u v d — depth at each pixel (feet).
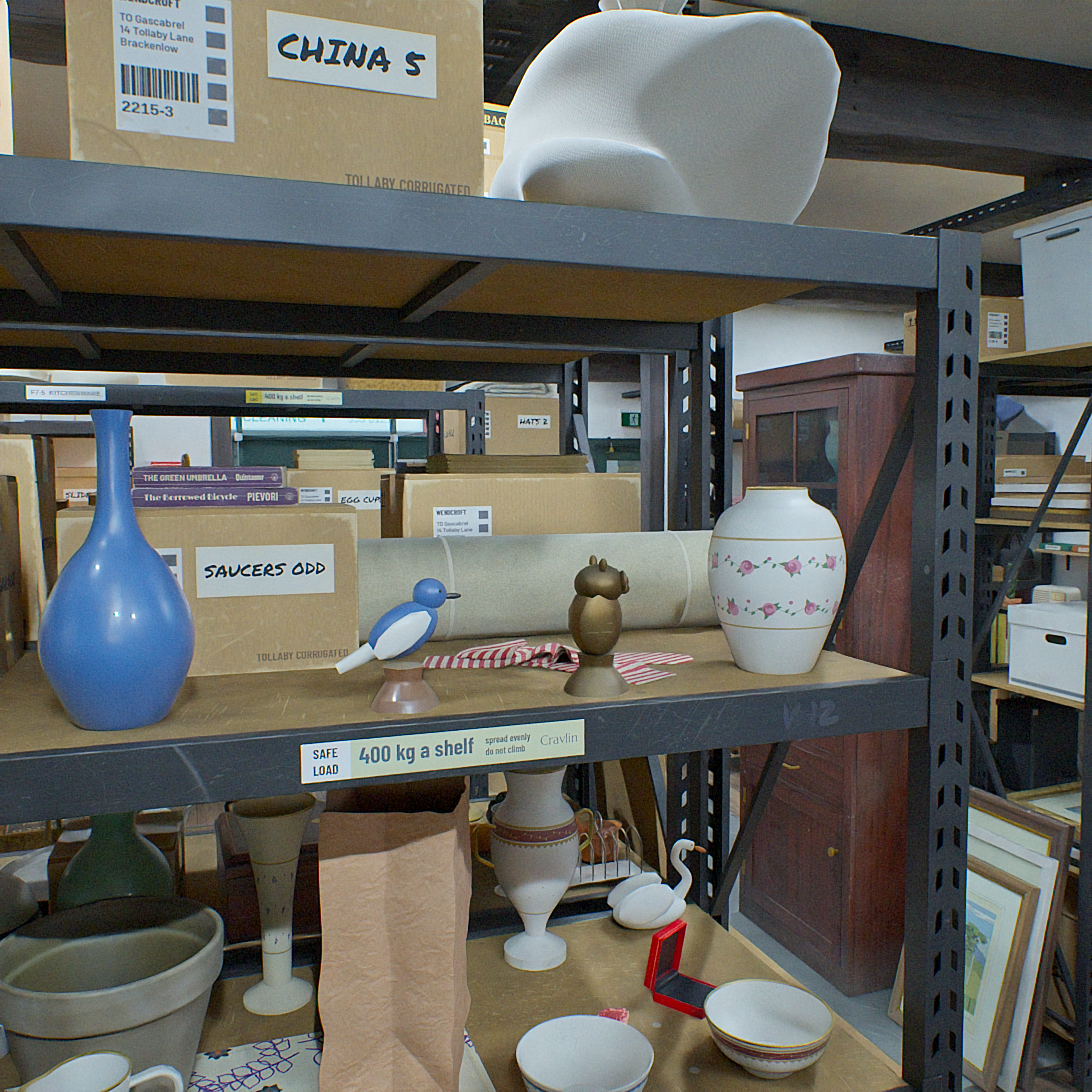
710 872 5.819
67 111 11.029
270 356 6.812
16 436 4.758
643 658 4.240
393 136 3.220
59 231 2.794
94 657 2.991
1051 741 12.389
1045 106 9.844
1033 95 9.790
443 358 7.084
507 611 4.686
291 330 4.793
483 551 4.701
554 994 4.716
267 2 3.058
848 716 3.716
